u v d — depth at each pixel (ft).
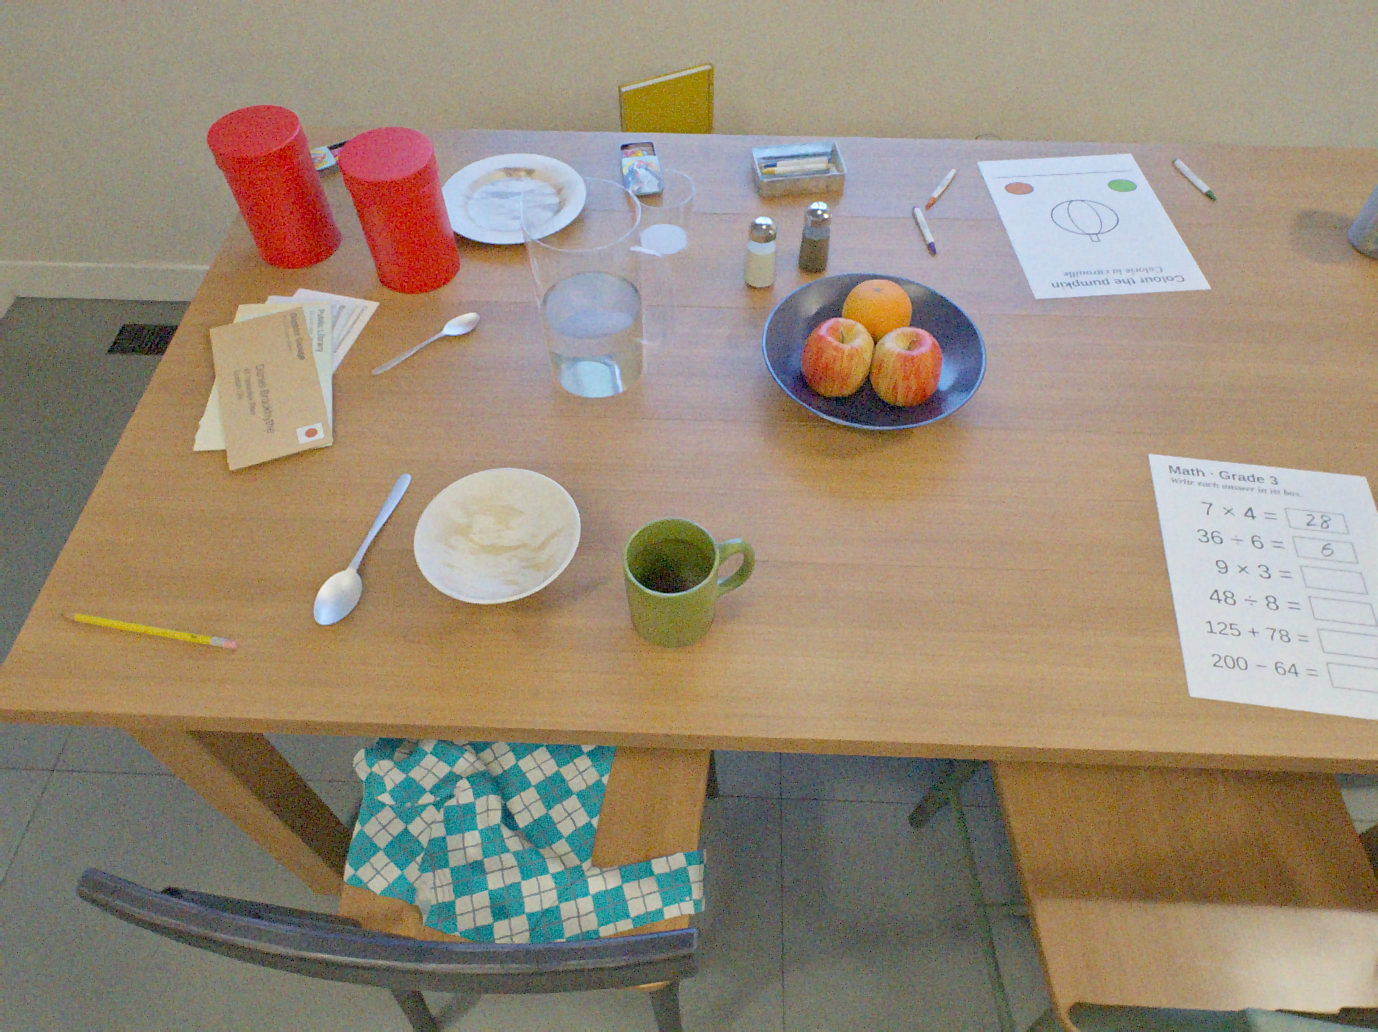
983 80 5.782
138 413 3.427
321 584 3.000
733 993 4.546
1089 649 2.858
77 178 6.603
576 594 2.976
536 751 3.683
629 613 2.935
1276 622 2.907
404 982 2.092
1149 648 2.859
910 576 3.011
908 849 4.942
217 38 5.764
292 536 3.108
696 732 2.706
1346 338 3.636
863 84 5.833
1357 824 5.011
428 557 2.846
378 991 4.555
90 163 6.502
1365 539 3.086
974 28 5.535
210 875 4.874
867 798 5.100
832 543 3.086
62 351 7.108
